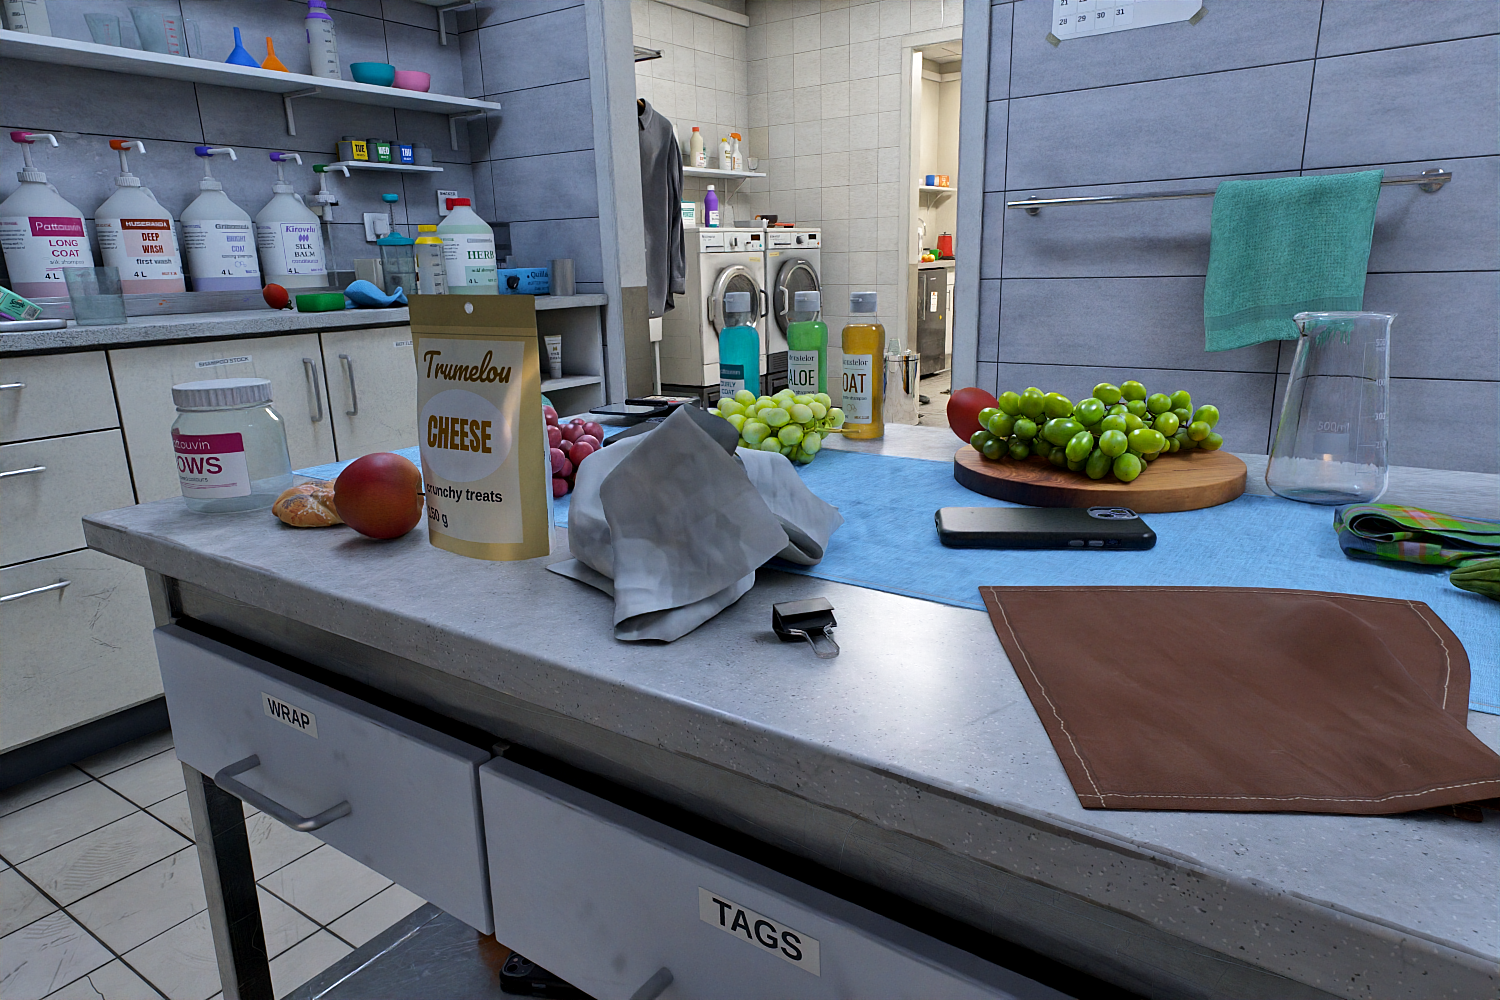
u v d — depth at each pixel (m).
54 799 1.920
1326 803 0.372
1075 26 2.090
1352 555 0.649
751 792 0.509
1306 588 0.599
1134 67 2.043
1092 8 2.064
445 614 0.598
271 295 2.401
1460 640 0.518
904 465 0.968
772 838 0.507
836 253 6.122
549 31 2.956
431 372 0.717
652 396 1.374
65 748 2.041
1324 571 0.629
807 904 0.471
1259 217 1.894
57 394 1.879
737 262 5.341
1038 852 0.374
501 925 0.632
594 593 0.628
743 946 0.500
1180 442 0.886
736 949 0.504
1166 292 2.100
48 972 1.454
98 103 2.395
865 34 5.697
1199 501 0.776
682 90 5.738
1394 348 1.888
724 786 0.520
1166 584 0.612
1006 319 2.318
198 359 2.077
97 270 2.434
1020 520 0.717
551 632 0.564
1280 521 0.741
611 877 0.553
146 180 2.498
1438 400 1.867
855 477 0.923
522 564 0.692
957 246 2.337
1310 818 0.366
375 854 0.711
